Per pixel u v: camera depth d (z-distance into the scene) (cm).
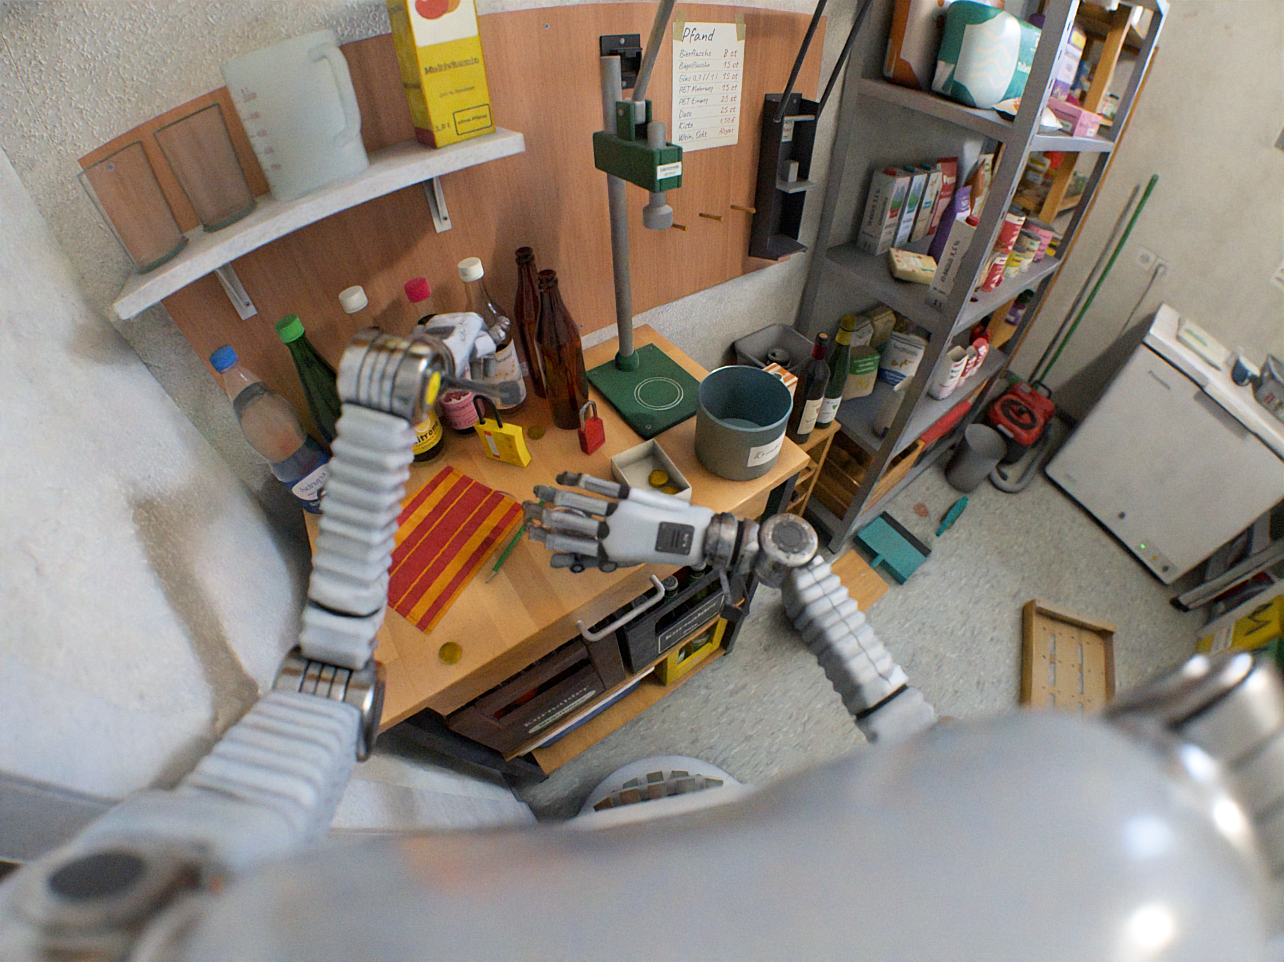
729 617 56.3
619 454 68.6
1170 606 143.1
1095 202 145.3
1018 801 5.8
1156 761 6.3
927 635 145.8
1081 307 174.6
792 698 135.9
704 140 70.5
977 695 131.9
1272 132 71.2
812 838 6.7
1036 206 122.6
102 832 9.5
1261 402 97.5
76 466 25.6
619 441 74.7
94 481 27.5
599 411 78.8
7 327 19.4
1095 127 74.0
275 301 49.0
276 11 28.6
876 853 5.7
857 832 6.5
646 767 104.6
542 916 5.6
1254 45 59.8
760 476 69.9
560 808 117.3
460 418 71.8
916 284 101.9
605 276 79.6
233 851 11.9
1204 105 87.3
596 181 65.8
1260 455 97.4
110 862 7.6
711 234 86.6
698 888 5.9
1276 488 94.6
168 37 23.4
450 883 6.8
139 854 8.6
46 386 23.6
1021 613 148.1
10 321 19.8
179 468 43.7
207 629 36.7
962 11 55.0
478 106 40.1
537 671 69.6
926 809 6.5
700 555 52.8
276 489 66.5
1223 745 8.1
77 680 18.4
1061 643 138.9
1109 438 149.8
